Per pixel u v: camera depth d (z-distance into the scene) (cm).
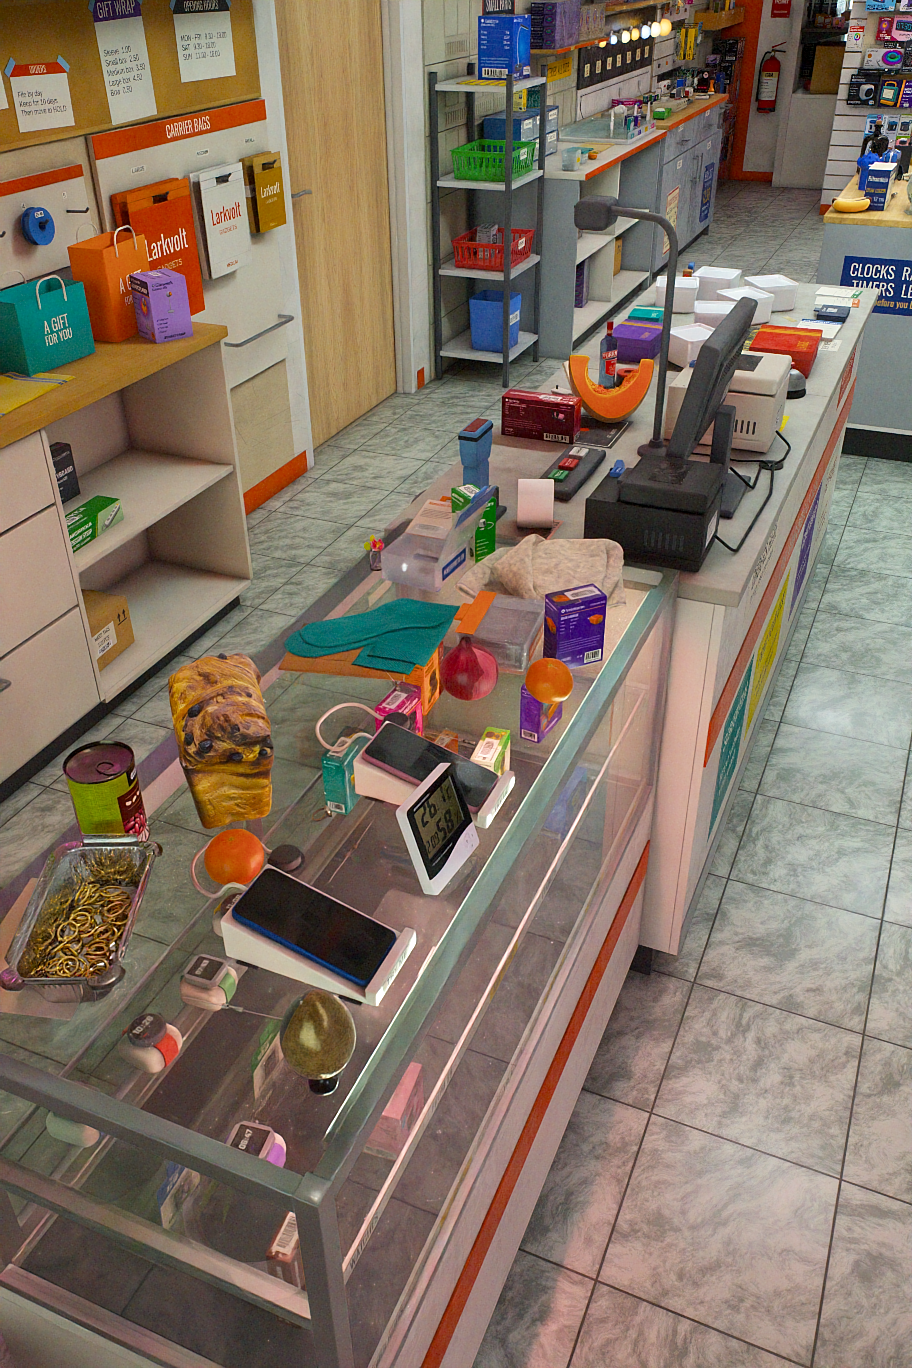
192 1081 154.5
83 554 291.5
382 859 191.3
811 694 320.4
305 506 431.9
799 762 294.1
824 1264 183.3
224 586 358.2
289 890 114.3
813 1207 191.4
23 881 124.0
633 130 609.8
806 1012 225.9
